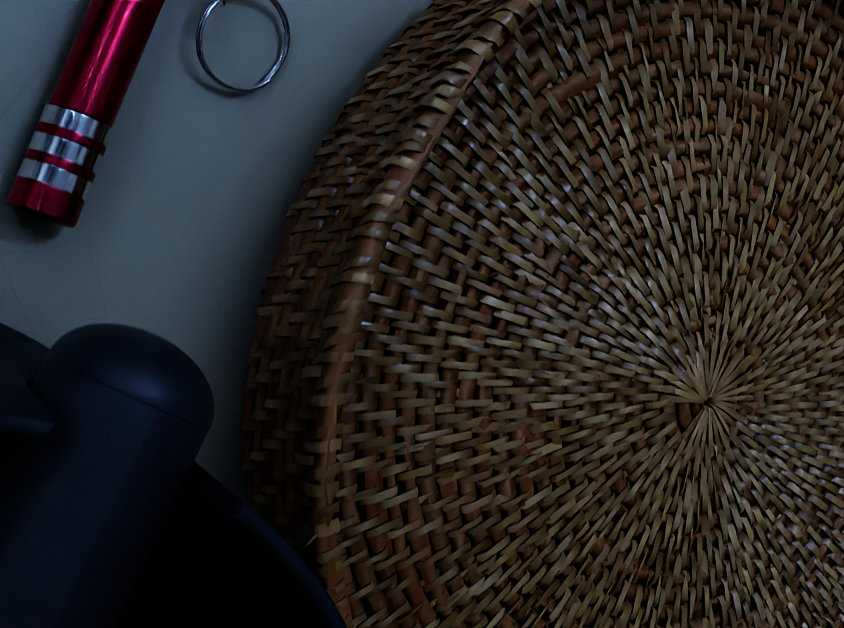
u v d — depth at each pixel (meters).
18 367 0.219
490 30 0.291
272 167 0.327
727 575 0.415
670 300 0.389
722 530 0.411
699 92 0.387
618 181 0.375
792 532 0.430
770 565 0.426
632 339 0.383
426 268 0.345
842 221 0.423
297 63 0.327
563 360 0.371
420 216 0.343
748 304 0.409
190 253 0.318
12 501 0.197
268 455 0.309
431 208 0.343
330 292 0.291
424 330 0.347
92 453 0.198
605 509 0.386
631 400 0.387
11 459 0.201
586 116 0.366
